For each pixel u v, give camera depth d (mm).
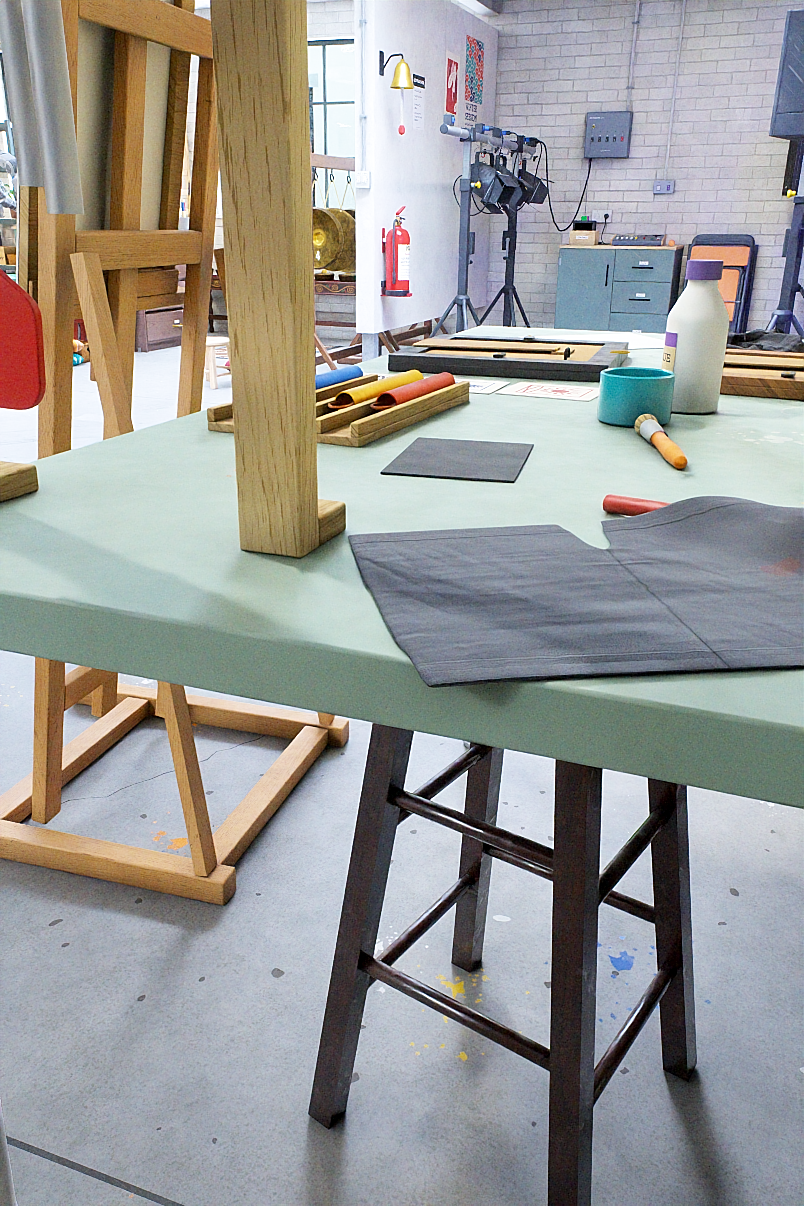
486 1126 1182
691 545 573
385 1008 1352
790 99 4529
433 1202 1093
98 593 498
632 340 1560
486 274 8110
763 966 1440
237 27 466
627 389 898
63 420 1422
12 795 1762
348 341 8617
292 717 2033
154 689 2147
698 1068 1267
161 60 1540
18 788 1783
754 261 7374
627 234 7655
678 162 7369
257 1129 1175
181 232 1597
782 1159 1151
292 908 1543
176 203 1663
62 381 1396
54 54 432
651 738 397
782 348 1398
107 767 1930
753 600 493
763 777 386
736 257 7245
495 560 546
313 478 550
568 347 1232
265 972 1413
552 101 7540
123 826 1745
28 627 502
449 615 469
